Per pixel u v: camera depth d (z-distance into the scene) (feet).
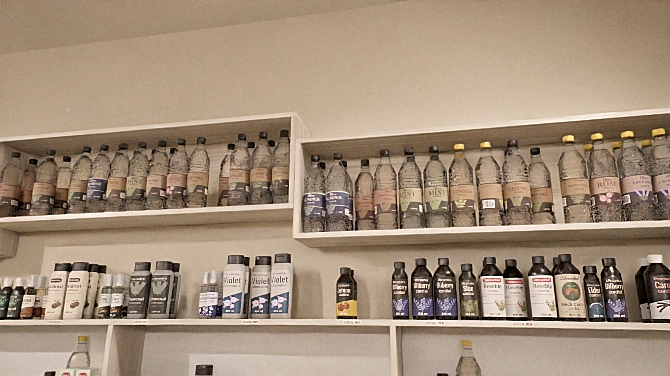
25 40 7.507
